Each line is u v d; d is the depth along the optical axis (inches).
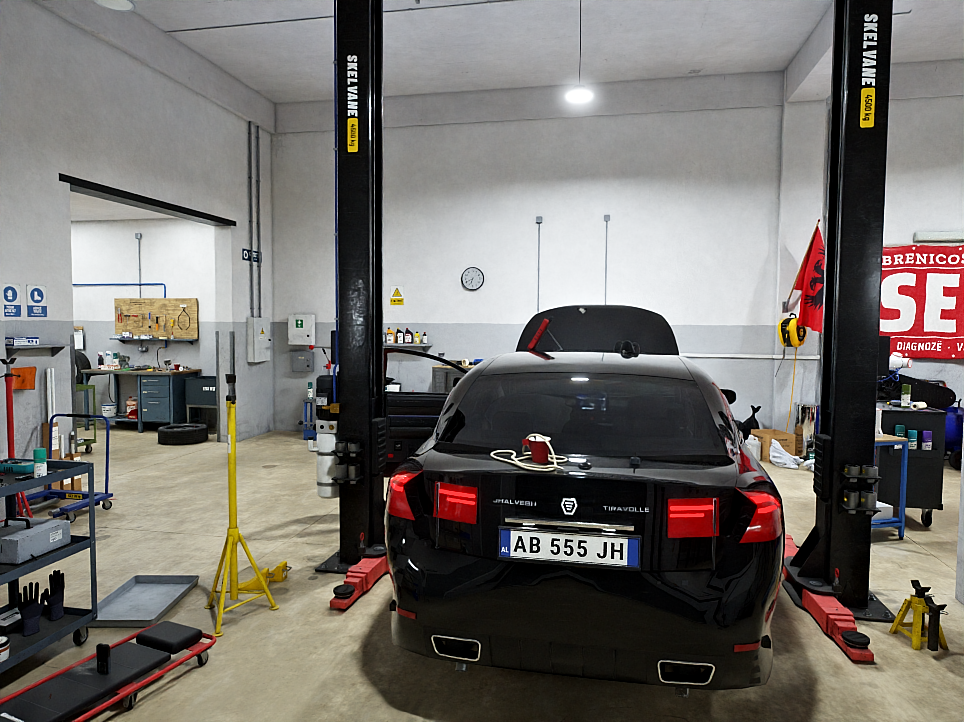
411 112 354.79
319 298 372.72
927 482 204.30
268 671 119.09
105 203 341.19
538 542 95.82
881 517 194.94
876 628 137.69
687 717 106.05
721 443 113.30
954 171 305.82
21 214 216.86
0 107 208.76
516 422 138.89
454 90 347.11
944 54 296.71
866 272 142.23
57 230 231.03
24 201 217.88
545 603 96.06
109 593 152.61
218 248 338.17
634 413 165.65
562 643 96.59
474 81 333.96
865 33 139.77
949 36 278.24
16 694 104.09
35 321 222.87
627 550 93.29
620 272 338.62
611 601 94.26
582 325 255.22
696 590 93.61
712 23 267.76
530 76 326.66
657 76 325.48
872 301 142.29
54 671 118.58
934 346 309.96
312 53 300.52
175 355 393.19
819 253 300.90
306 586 157.44
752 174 323.42
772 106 319.95
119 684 106.33
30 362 221.23
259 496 238.05
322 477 171.29
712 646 92.57
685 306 333.09
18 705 99.59
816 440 152.92
